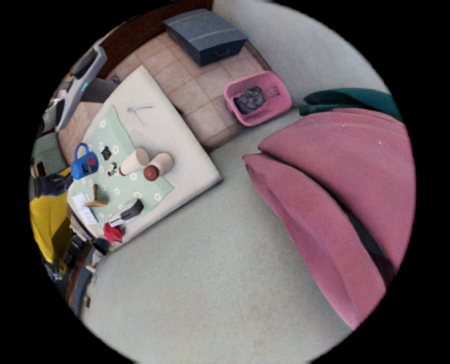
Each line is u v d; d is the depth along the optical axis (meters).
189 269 0.193
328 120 0.217
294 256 0.122
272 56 0.521
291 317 0.060
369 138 0.080
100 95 0.282
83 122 0.599
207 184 0.397
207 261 0.191
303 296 0.074
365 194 0.053
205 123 0.984
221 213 0.282
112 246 0.492
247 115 0.987
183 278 0.180
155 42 0.396
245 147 0.591
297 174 0.133
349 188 0.071
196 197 0.434
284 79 0.674
